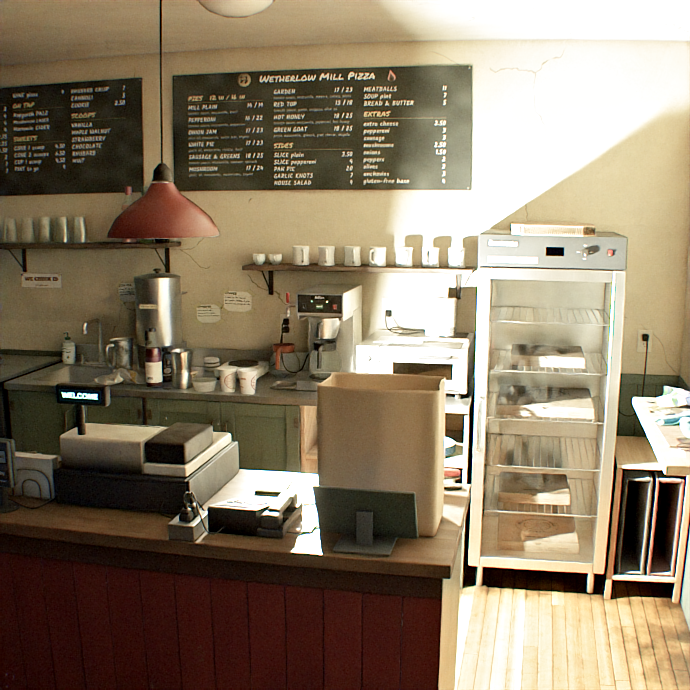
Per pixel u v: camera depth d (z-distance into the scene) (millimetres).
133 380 4113
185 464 2370
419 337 4060
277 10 3394
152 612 2263
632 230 4039
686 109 3878
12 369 4402
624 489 3685
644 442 3977
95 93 4441
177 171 4431
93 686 2356
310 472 4050
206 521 2258
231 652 2236
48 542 2275
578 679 3111
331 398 2194
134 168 4476
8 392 4207
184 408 3997
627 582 3937
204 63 4305
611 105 3947
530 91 4012
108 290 4651
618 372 3557
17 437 4221
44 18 3394
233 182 4382
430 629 2106
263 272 4453
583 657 3271
